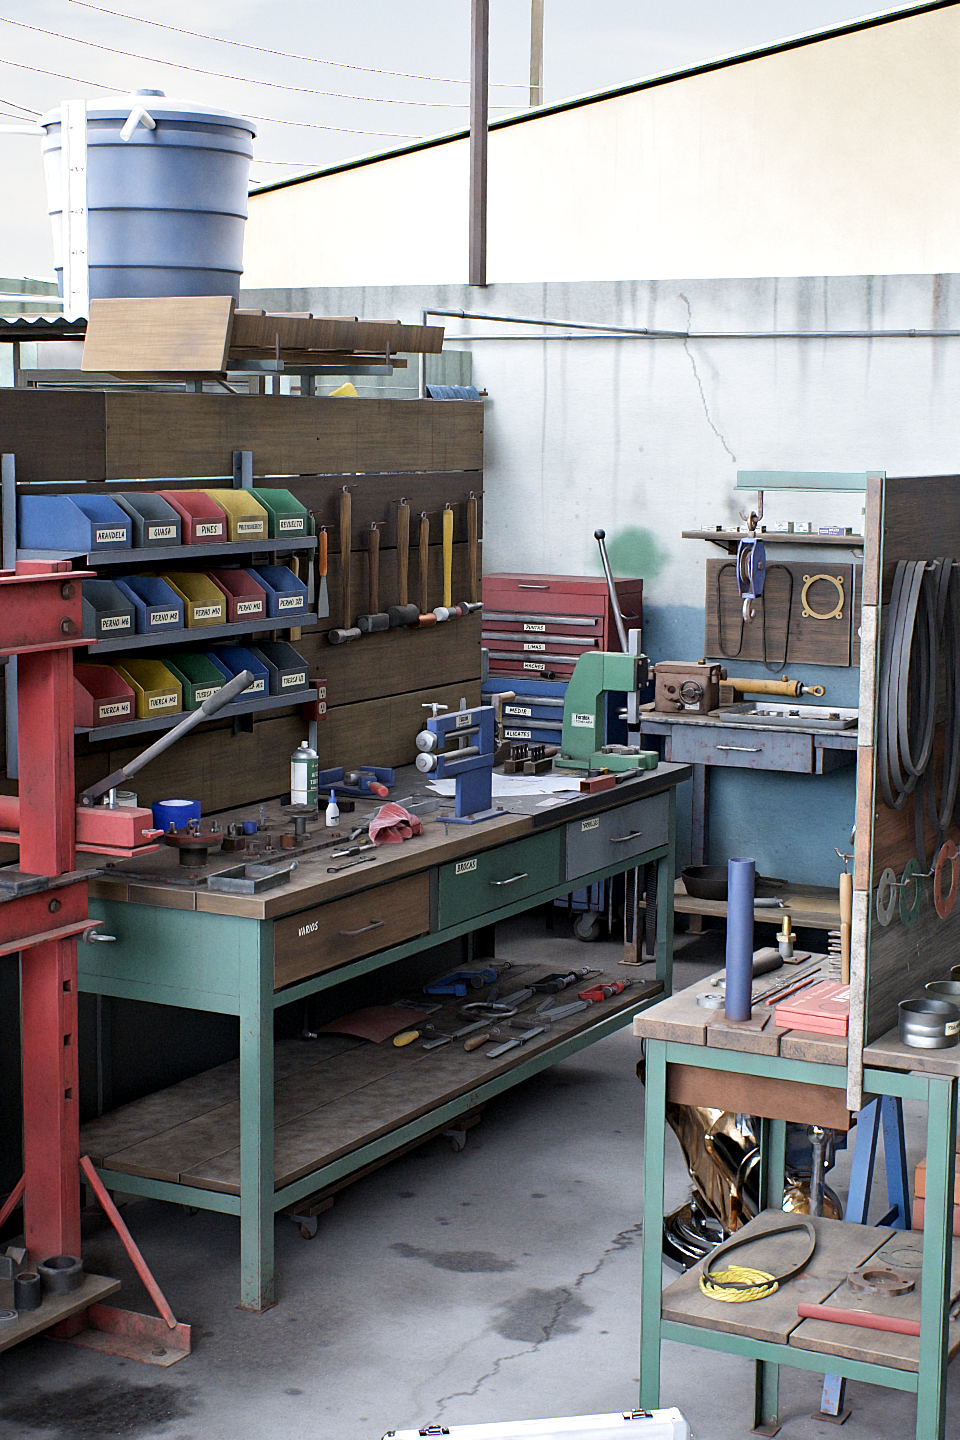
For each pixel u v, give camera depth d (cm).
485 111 847.0
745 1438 421.4
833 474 351.1
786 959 404.9
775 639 819.7
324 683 595.7
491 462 868.4
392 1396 438.0
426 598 642.8
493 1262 508.4
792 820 826.6
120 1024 541.0
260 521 533.5
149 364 533.2
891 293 788.1
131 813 450.4
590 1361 455.3
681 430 830.4
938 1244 348.4
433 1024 607.5
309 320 555.4
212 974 474.6
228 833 523.8
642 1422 344.0
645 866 841.8
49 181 840.0
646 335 828.4
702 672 779.9
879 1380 355.5
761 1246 401.0
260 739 579.4
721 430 823.1
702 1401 437.1
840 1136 461.6
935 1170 347.3
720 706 802.8
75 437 506.4
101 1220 532.5
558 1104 626.8
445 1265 506.3
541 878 578.8
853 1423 428.2
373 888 506.9
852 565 803.9
